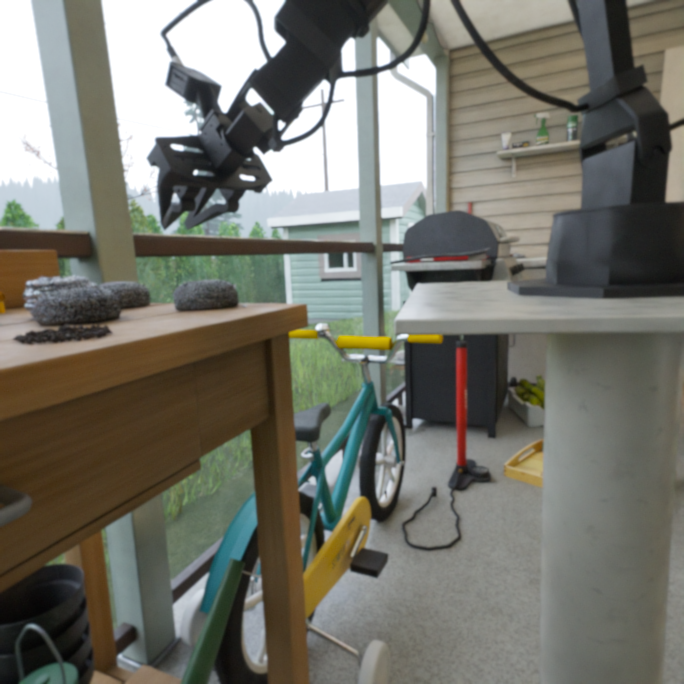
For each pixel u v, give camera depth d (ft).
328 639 3.336
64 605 2.242
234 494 6.293
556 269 1.639
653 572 1.653
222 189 1.883
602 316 1.060
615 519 1.623
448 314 1.197
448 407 8.030
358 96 7.456
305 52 1.475
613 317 1.054
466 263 6.527
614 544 1.638
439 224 7.542
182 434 1.538
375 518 5.241
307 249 5.729
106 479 1.286
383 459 5.473
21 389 0.995
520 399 8.783
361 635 3.863
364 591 4.357
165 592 3.742
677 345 1.536
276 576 2.170
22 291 2.546
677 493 5.867
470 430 8.150
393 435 5.272
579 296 1.447
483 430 8.126
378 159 7.675
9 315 2.112
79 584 2.492
